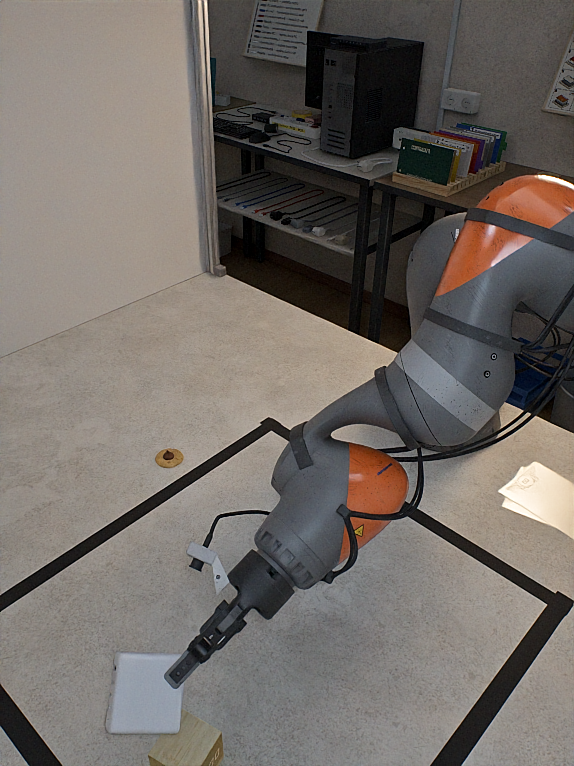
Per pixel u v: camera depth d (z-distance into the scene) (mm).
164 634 947
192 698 869
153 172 1645
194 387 1450
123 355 1553
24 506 1150
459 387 727
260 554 788
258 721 846
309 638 945
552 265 696
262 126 3071
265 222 2982
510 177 2496
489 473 1235
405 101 2734
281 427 1339
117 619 966
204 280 1883
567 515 1146
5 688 877
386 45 2568
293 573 764
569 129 2449
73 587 1012
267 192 3286
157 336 1626
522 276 709
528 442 1310
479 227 720
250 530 1111
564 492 1193
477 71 2598
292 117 3162
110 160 1540
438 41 2657
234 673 899
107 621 963
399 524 1127
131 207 1639
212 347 1587
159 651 925
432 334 749
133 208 1644
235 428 1334
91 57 1403
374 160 2652
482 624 967
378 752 816
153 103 1563
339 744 823
